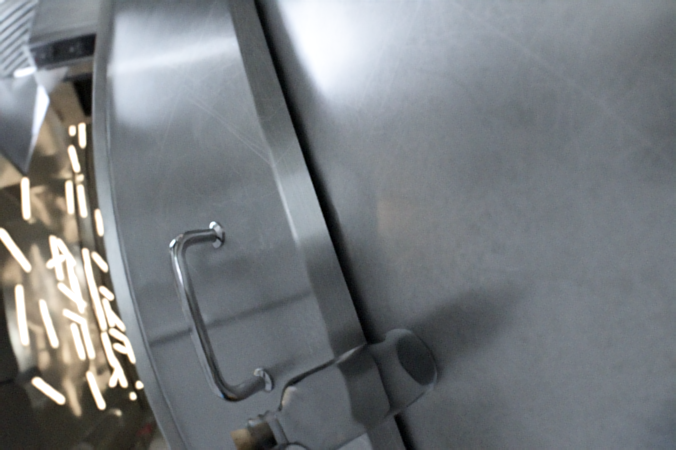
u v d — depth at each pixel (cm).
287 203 19.6
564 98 7.3
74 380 292.7
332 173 19.2
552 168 8.2
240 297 22.6
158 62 28.7
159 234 29.3
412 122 12.7
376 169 15.5
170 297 29.1
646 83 5.2
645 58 5.0
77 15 103.1
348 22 14.3
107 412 356.4
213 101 23.0
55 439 190.0
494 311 11.2
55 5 97.2
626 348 6.9
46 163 358.8
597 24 5.7
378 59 13.4
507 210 10.0
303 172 20.7
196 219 25.0
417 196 13.6
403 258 15.3
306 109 20.2
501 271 10.7
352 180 17.5
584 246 7.8
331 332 18.6
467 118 10.4
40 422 178.5
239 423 24.9
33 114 142.7
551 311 9.1
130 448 372.4
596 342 7.8
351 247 19.3
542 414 9.8
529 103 8.3
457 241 12.2
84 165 600.8
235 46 21.3
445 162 11.8
